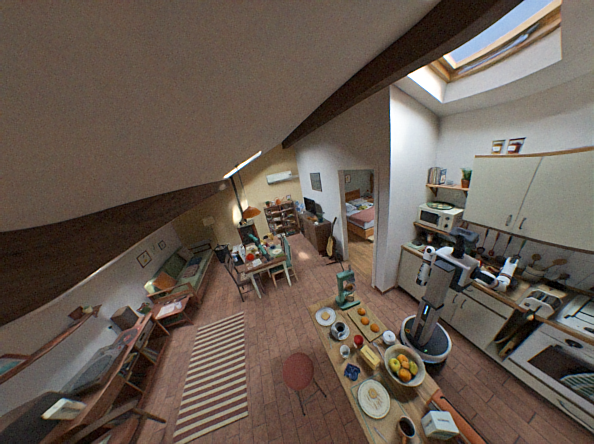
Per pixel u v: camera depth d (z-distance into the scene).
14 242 0.292
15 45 0.131
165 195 1.014
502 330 1.435
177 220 4.162
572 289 1.032
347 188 5.647
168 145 0.491
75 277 0.370
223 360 1.927
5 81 0.143
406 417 0.638
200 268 3.520
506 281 1.010
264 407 1.419
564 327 0.852
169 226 4.014
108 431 1.089
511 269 1.041
